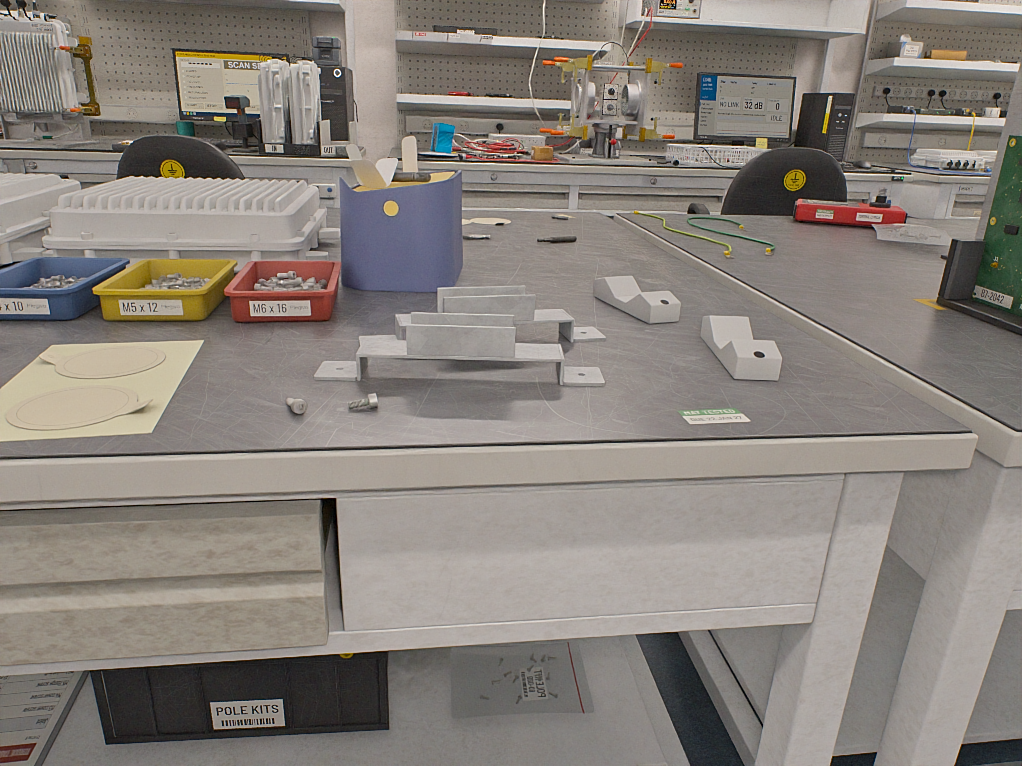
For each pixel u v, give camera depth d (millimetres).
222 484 483
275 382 595
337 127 3290
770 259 1189
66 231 876
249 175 2952
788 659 690
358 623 580
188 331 715
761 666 1235
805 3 3787
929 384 657
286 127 2988
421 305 839
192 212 891
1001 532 631
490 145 3240
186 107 3312
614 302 863
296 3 3251
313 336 714
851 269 1135
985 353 743
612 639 1284
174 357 641
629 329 778
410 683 1169
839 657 658
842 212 1578
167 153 2291
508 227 1403
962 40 3948
